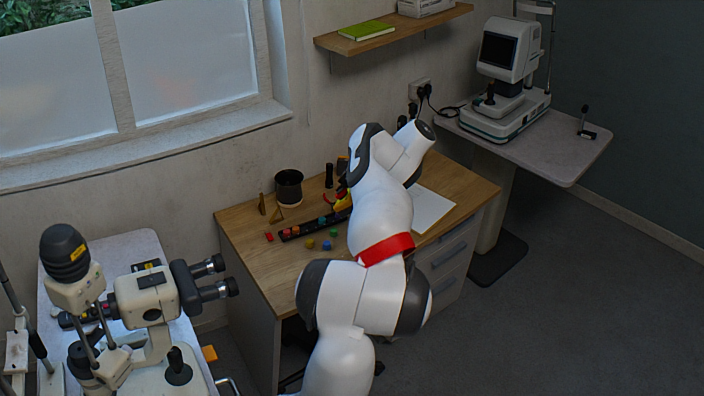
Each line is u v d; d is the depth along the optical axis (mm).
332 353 417
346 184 965
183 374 687
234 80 1560
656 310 494
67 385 765
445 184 1161
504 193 1281
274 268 1096
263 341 1090
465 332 1056
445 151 1635
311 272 522
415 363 1044
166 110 1540
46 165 1432
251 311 1183
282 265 1098
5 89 1446
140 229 1338
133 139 1505
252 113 1489
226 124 1456
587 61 1304
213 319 1571
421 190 1182
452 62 1549
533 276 1099
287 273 1059
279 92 1510
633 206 941
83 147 1492
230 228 1337
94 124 1510
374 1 1429
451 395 833
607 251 924
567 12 1412
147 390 677
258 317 1114
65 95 1479
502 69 1192
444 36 1517
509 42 1165
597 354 571
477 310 1120
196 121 1537
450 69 1553
